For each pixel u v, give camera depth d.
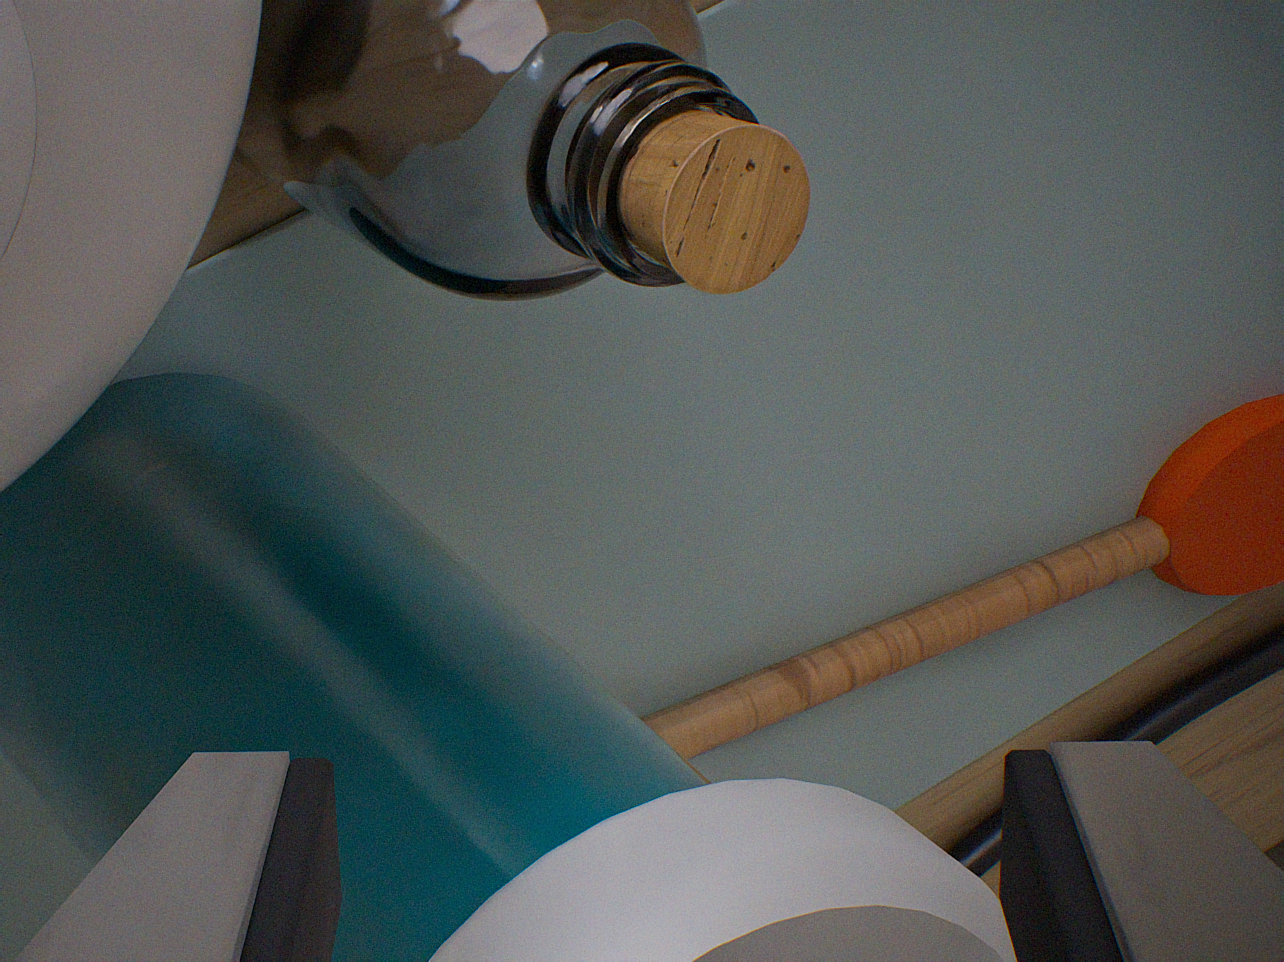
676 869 0.202
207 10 0.164
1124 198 0.378
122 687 0.268
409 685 0.245
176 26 0.162
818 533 0.375
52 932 0.101
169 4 0.160
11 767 0.326
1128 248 0.383
